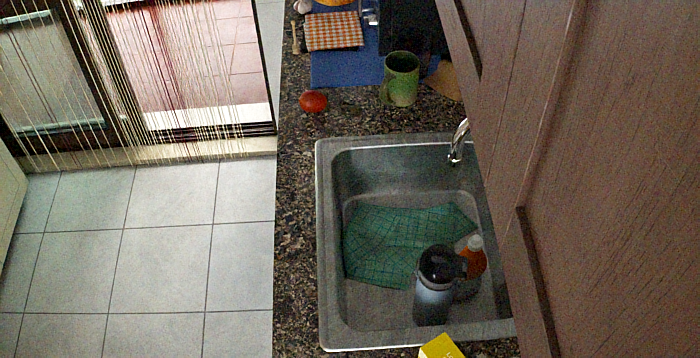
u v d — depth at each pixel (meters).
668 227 0.229
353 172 1.431
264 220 2.361
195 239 2.311
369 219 1.443
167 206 2.416
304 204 1.276
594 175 0.309
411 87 1.401
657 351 0.238
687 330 0.213
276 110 2.365
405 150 1.385
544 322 0.388
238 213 2.385
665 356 0.231
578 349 0.340
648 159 0.245
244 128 2.637
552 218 0.384
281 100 1.480
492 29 0.473
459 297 1.295
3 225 2.170
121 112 2.264
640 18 0.238
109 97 2.367
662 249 0.235
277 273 1.172
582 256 0.332
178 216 2.383
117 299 2.143
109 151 2.584
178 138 2.613
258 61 2.977
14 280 2.193
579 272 0.338
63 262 2.249
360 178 1.450
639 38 0.241
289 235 1.228
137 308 2.120
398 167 1.427
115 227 2.354
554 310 0.385
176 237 2.318
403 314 1.292
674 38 0.211
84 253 2.276
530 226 0.435
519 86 0.413
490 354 1.051
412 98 1.437
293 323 1.103
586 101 0.312
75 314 2.101
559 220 0.370
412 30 1.479
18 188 2.313
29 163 2.559
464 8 0.605
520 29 0.402
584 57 0.308
